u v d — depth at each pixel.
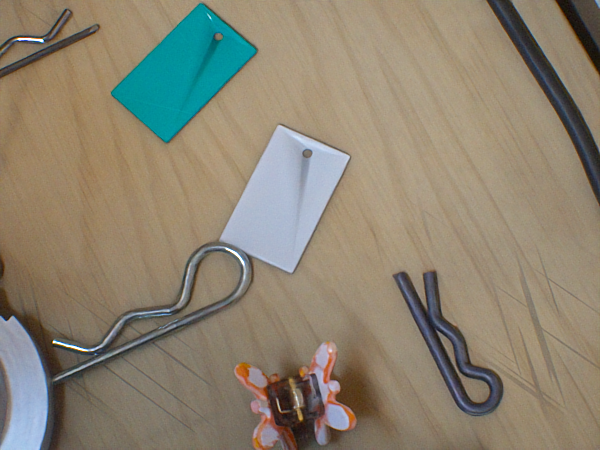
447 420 0.577
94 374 0.586
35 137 0.611
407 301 0.585
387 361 0.584
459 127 0.606
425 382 0.581
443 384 0.581
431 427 0.577
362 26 0.618
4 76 0.618
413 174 0.602
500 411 0.578
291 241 0.593
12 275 0.597
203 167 0.605
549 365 0.581
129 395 0.584
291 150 0.603
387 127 0.607
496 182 0.600
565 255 0.592
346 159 0.601
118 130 0.610
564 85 0.609
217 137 0.608
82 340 0.590
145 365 0.586
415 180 0.601
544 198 0.597
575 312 0.586
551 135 0.604
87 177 0.606
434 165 0.602
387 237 0.596
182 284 0.589
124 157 0.607
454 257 0.593
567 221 0.595
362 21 0.618
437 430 0.577
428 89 0.610
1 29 0.623
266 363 0.585
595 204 0.596
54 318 0.592
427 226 0.596
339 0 0.621
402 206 0.599
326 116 0.609
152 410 0.582
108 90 0.615
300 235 0.594
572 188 0.598
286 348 0.586
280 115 0.609
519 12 0.617
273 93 0.612
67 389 0.585
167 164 0.606
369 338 0.586
